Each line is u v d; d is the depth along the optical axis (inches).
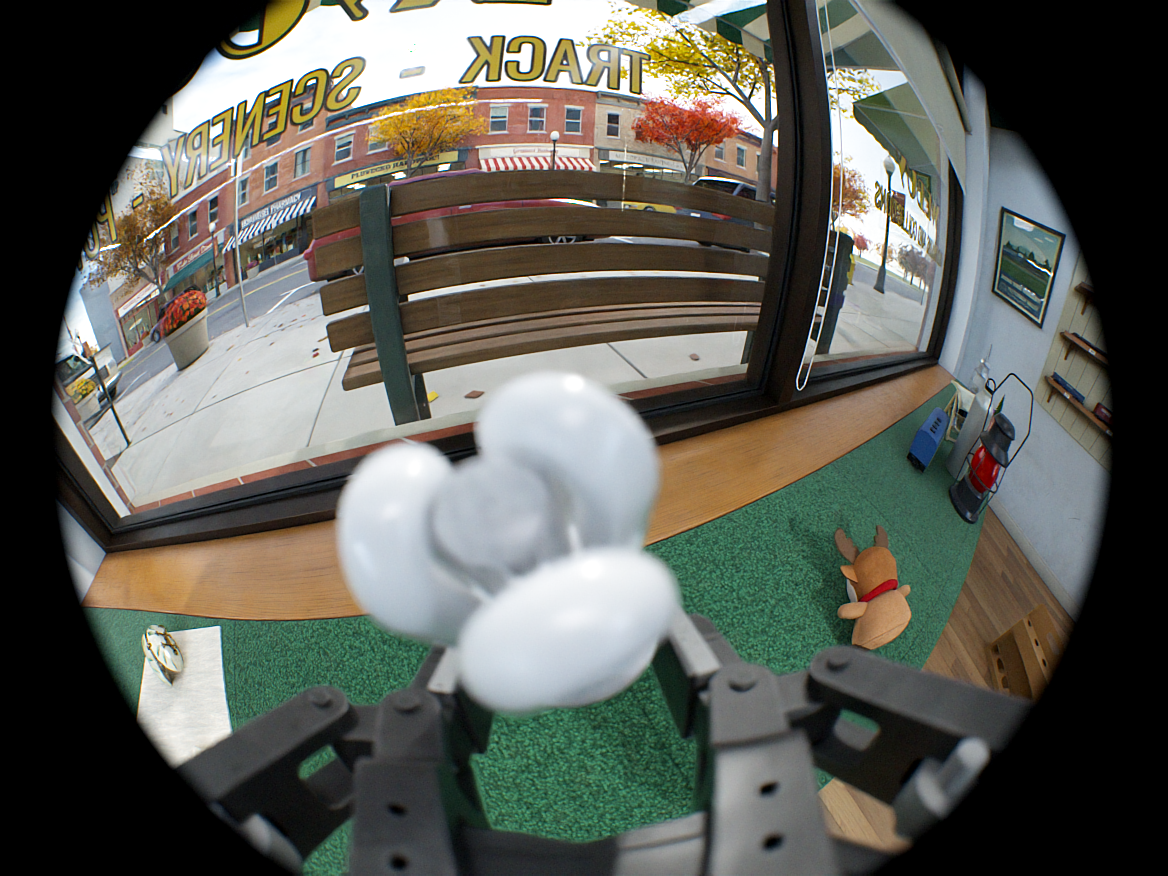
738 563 16.16
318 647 10.72
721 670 2.09
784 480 20.88
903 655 9.57
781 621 13.27
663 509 19.10
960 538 14.49
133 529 8.66
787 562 15.95
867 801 9.20
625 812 6.71
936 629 9.78
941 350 47.36
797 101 12.85
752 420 26.28
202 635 7.46
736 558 16.41
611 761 8.77
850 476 21.05
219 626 8.67
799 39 8.04
